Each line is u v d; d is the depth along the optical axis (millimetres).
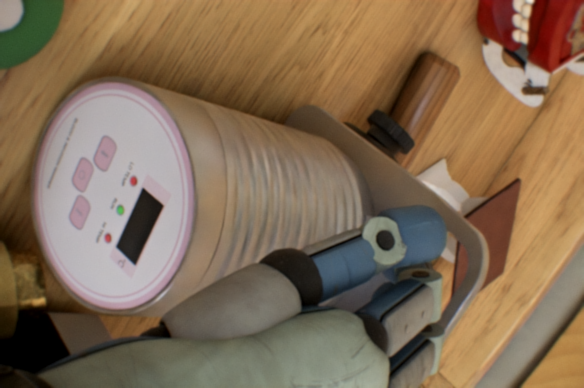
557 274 551
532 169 575
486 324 574
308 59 379
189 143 256
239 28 338
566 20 400
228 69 349
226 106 362
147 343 141
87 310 385
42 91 290
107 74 306
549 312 582
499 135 561
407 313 177
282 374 145
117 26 295
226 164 267
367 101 431
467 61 472
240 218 270
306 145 320
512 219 509
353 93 418
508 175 589
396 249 184
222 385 138
